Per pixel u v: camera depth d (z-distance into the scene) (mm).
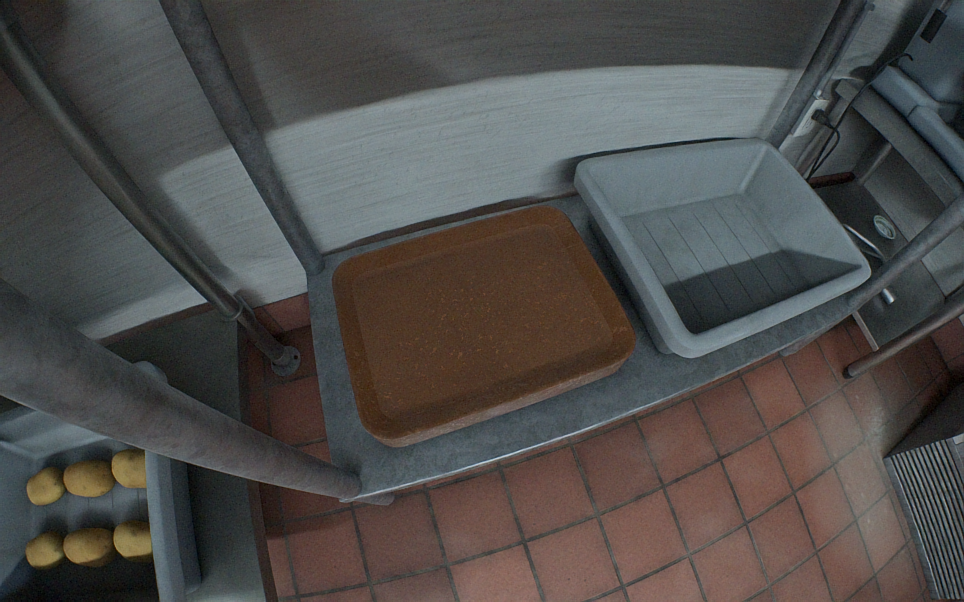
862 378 838
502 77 546
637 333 634
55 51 282
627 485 766
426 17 436
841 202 955
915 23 510
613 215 590
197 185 535
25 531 450
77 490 473
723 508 725
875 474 712
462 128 612
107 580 445
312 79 464
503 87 562
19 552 419
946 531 523
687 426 817
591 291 606
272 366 908
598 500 755
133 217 426
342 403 592
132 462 497
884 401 800
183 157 486
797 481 733
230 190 567
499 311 597
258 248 696
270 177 501
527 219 670
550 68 550
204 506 521
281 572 693
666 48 550
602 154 746
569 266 632
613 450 803
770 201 722
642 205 750
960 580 456
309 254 656
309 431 838
